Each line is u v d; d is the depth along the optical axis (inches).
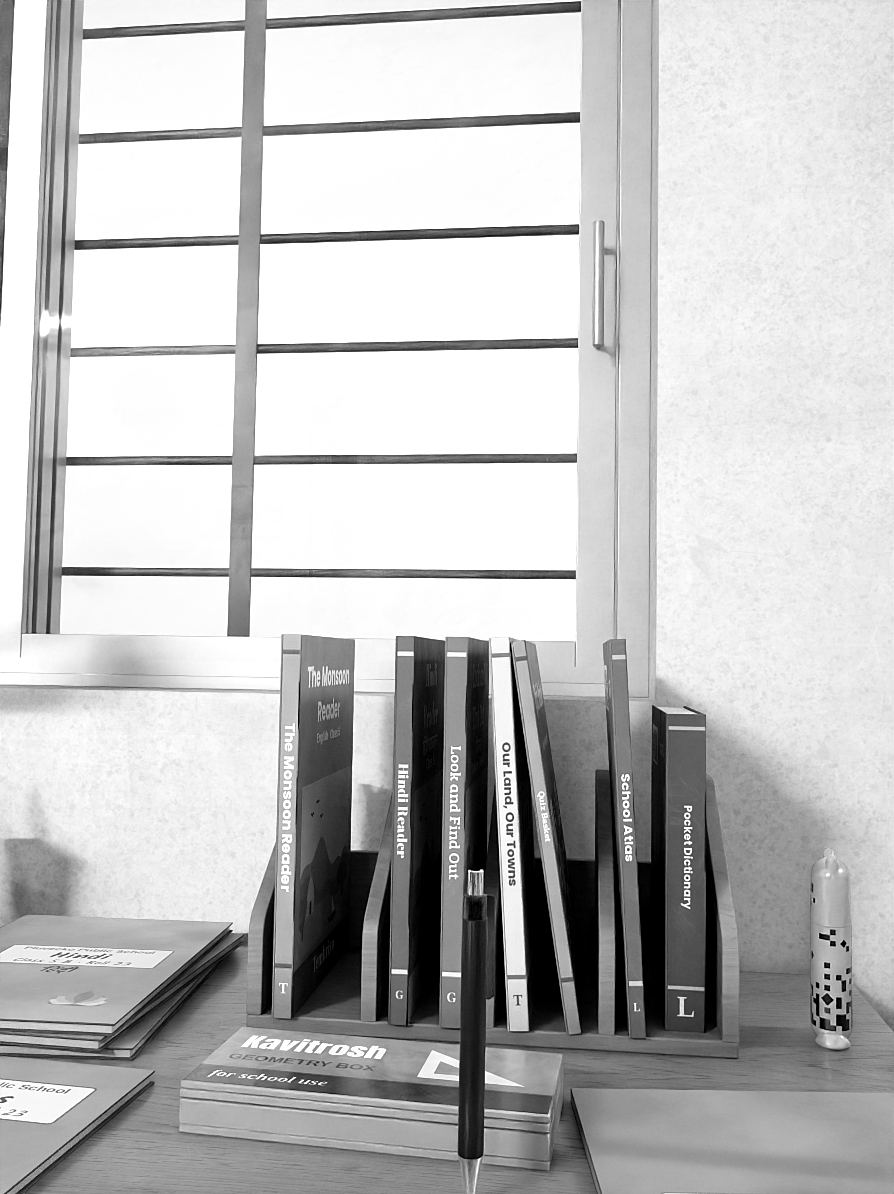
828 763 33.01
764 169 34.39
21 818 35.96
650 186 38.17
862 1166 19.10
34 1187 18.43
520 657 25.91
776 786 33.14
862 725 32.96
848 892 26.07
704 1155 19.43
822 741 33.07
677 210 34.64
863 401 33.57
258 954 26.38
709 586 33.77
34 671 39.75
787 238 34.16
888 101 34.06
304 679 26.91
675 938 25.73
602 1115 21.07
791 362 33.90
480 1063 17.89
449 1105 19.75
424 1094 20.22
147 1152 19.79
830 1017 25.75
